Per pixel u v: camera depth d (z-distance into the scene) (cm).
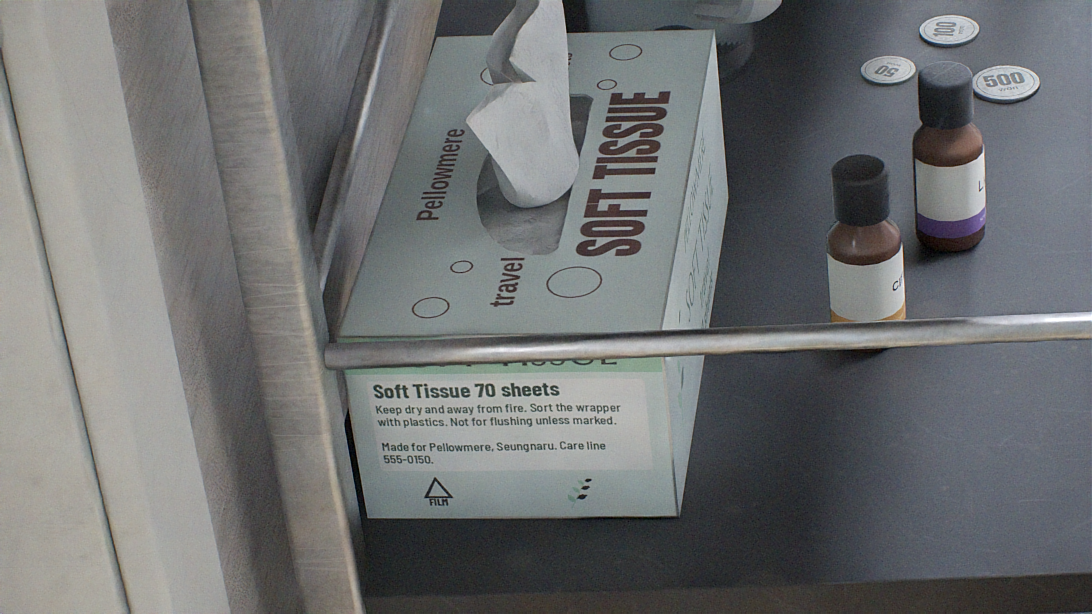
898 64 114.2
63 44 68.1
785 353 99.0
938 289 101.2
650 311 89.3
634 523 92.1
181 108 84.1
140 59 79.7
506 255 92.8
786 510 91.8
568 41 104.2
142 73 79.9
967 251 102.9
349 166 95.0
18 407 72.1
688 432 94.5
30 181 69.0
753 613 89.5
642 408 89.9
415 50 125.2
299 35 101.1
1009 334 83.5
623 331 85.3
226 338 88.6
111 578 74.9
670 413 90.2
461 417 91.0
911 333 83.8
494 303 90.6
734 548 90.5
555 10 96.4
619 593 89.5
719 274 103.4
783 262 103.6
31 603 75.6
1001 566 88.3
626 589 89.5
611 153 97.4
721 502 92.5
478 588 90.2
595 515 92.5
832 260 97.0
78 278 70.3
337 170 94.6
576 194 95.4
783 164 109.2
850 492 92.2
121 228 72.6
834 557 89.6
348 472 89.0
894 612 89.0
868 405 96.0
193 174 85.3
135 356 73.5
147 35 80.6
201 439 84.9
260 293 84.1
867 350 98.2
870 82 113.5
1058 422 94.0
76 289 70.4
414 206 95.9
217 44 79.7
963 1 118.3
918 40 116.0
